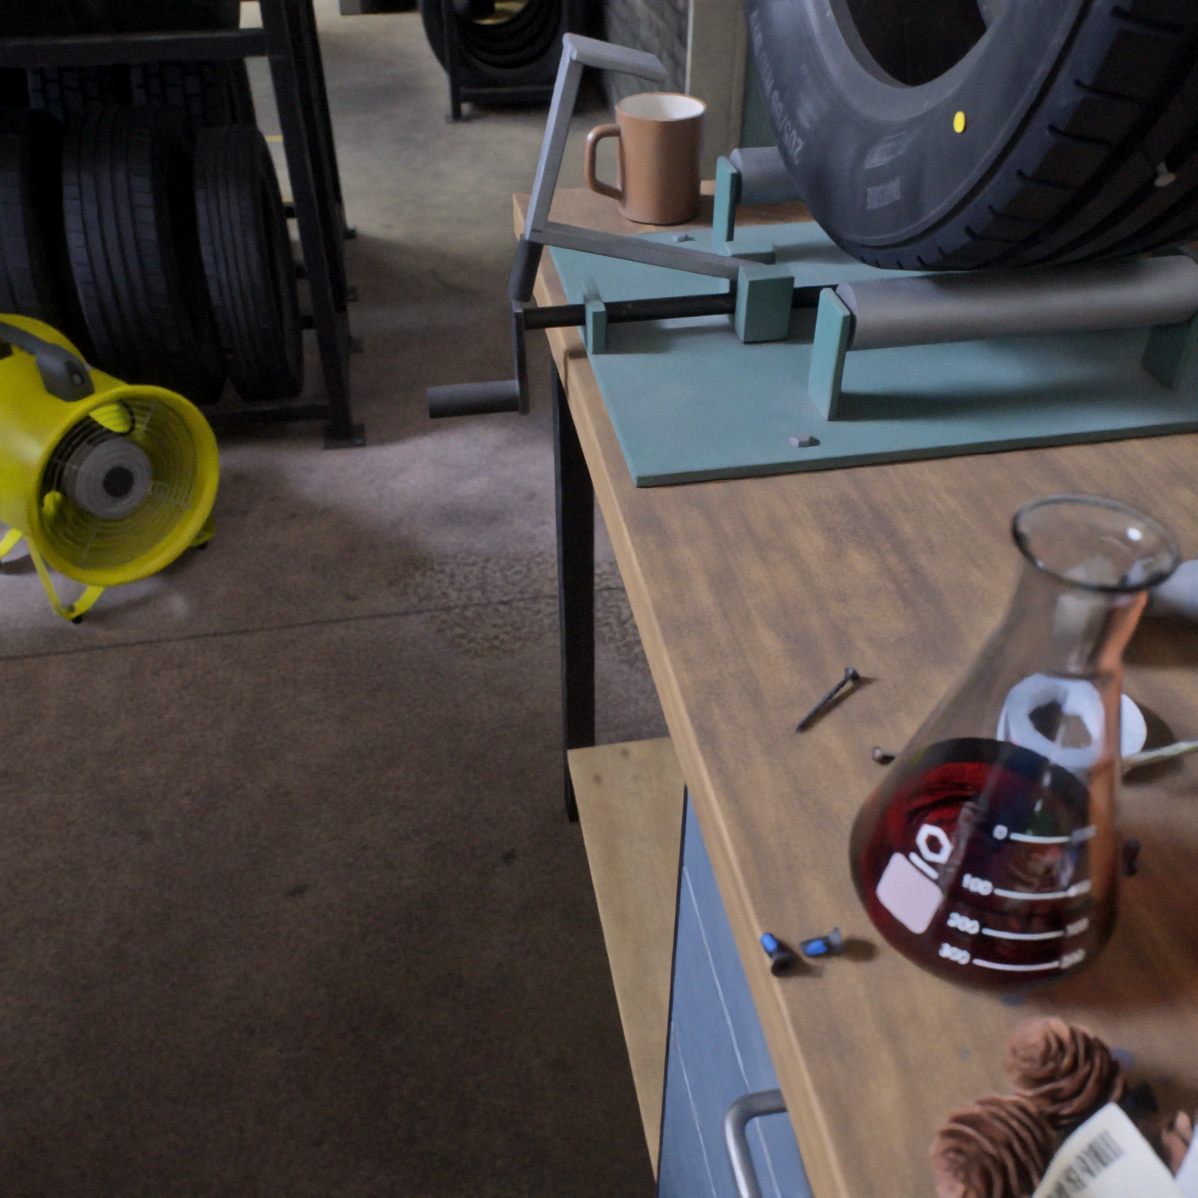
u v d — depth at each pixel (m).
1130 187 0.560
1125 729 0.517
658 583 0.621
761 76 0.869
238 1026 1.377
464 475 2.330
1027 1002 0.425
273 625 1.960
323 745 1.740
